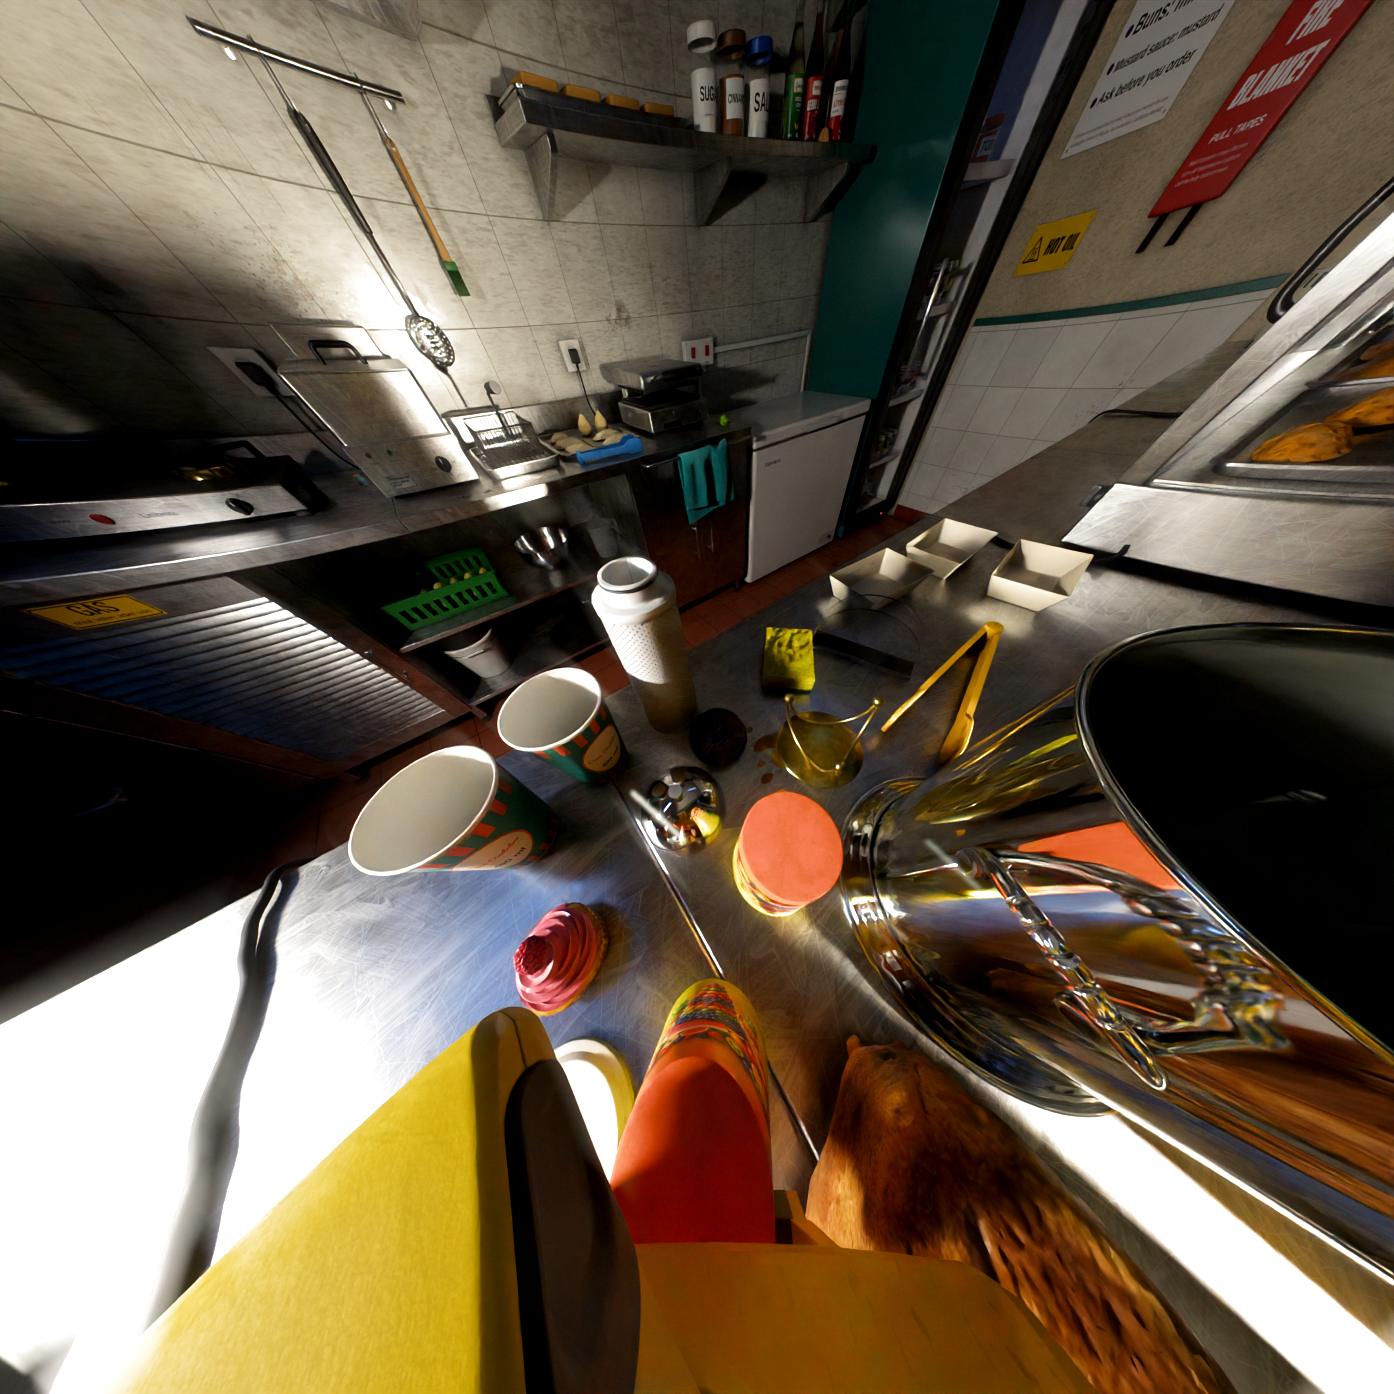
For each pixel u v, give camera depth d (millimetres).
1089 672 120
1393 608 450
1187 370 1218
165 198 865
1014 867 126
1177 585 506
